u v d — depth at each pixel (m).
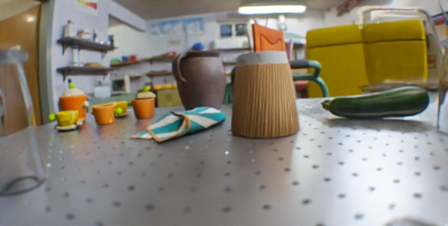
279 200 0.127
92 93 2.229
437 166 0.116
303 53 4.114
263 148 0.231
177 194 0.143
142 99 0.503
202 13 4.175
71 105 0.425
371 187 0.121
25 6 1.715
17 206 0.099
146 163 0.204
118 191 0.145
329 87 1.316
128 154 0.232
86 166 0.191
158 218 0.113
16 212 0.092
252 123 0.275
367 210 0.097
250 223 0.106
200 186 0.154
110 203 0.126
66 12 1.889
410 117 0.282
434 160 0.127
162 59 4.350
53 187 0.136
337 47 1.247
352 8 2.935
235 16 4.189
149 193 0.144
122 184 0.157
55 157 0.210
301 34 4.151
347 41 1.193
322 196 0.124
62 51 1.888
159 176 0.173
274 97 0.270
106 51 2.821
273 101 0.269
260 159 0.200
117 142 0.283
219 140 0.275
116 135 0.325
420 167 0.124
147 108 0.478
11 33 1.624
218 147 0.246
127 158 0.218
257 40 0.485
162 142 0.278
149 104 0.481
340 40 1.226
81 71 2.252
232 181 0.159
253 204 0.125
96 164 0.198
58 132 0.351
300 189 0.137
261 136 0.268
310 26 4.123
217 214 0.117
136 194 0.142
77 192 0.136
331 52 1.280
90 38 2.419
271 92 0.270
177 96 3.940
